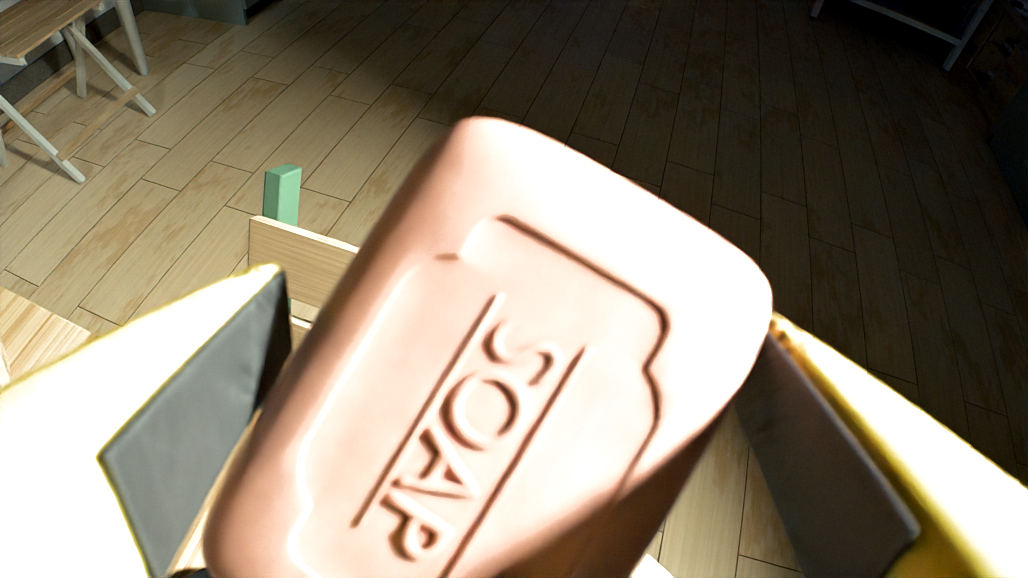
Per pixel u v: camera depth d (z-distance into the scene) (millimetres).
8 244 1369
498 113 1922
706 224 1695
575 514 75
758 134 2042
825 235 1737
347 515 76
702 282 79
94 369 59
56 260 1356
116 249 1402
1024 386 1452
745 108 2146
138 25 2145
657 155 1877
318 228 1519
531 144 85
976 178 2124
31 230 1408
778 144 2020
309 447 78
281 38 2119
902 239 1783
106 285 1328
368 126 1810
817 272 1628
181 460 63
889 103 2396
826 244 1711
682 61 2317
